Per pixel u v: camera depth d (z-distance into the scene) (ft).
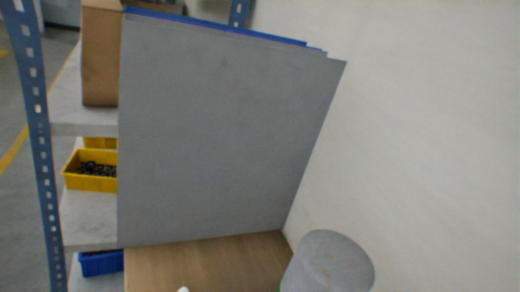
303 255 0.716
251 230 1.644
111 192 3.408
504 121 0.737
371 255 1.129
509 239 0.730
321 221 1.419
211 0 3.332
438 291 0.877
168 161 1.211
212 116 1.176
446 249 0.859
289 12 1.743
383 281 1.069
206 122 1.180
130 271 1.268
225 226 1.547
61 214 2.955
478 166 0.786
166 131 1.137
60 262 2.723
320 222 1.425
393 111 1.056
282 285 0.797
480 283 0.783
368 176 1.157
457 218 0.833
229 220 1.534
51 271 2.740
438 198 0.890
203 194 1.375
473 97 0.802
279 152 1.414
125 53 0.940
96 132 2.229
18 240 5.911
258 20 2.144
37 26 1.743
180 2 5.231
